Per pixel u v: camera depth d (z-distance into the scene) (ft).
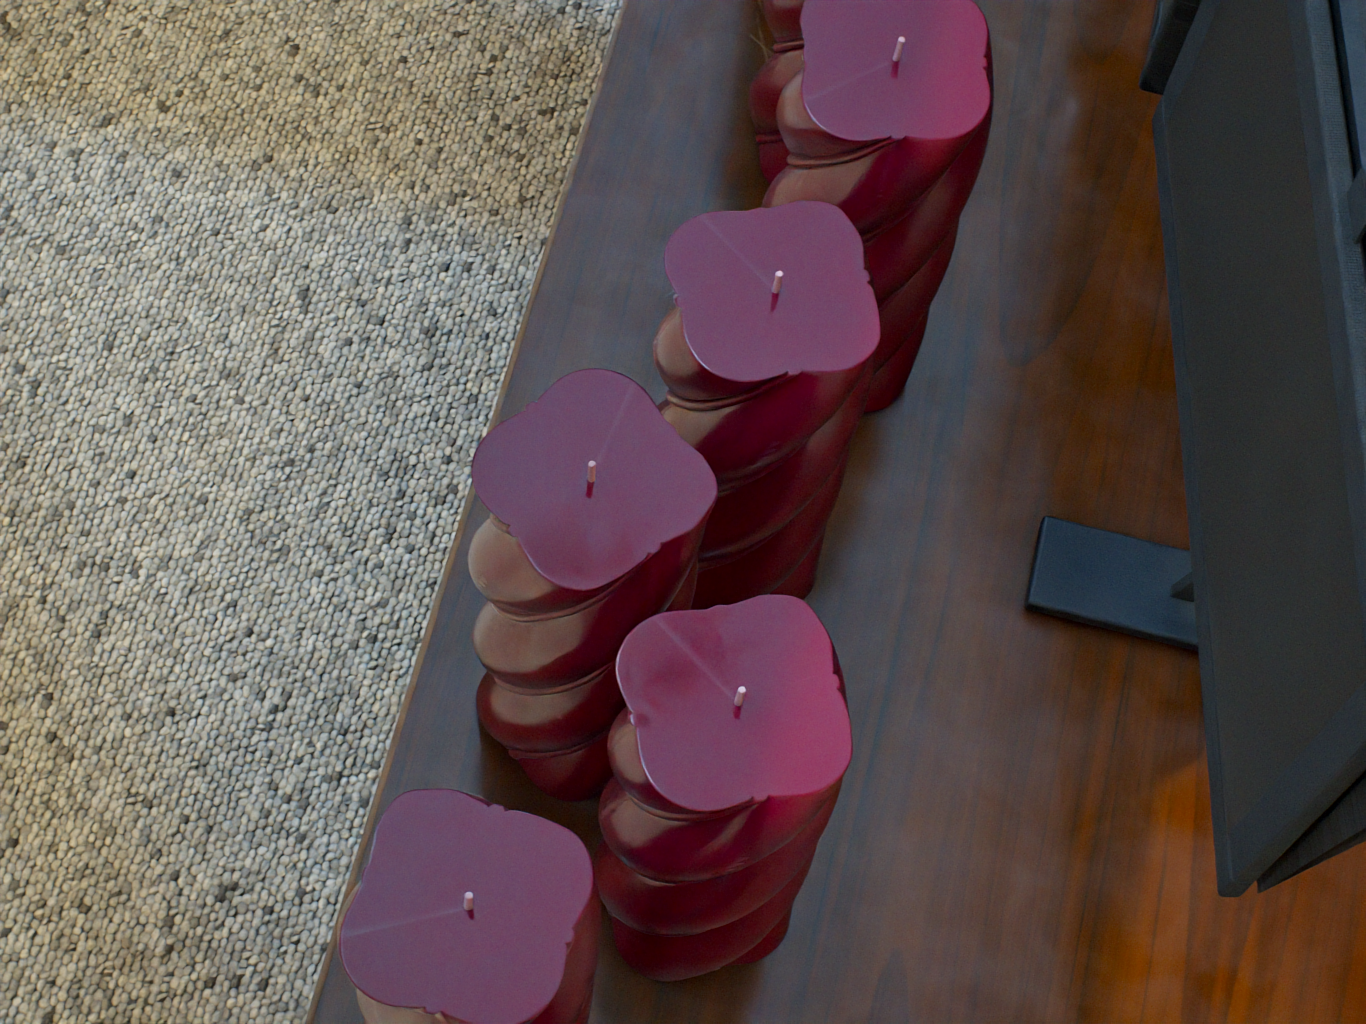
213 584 4.437
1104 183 3.417
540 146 4.886
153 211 4.758
